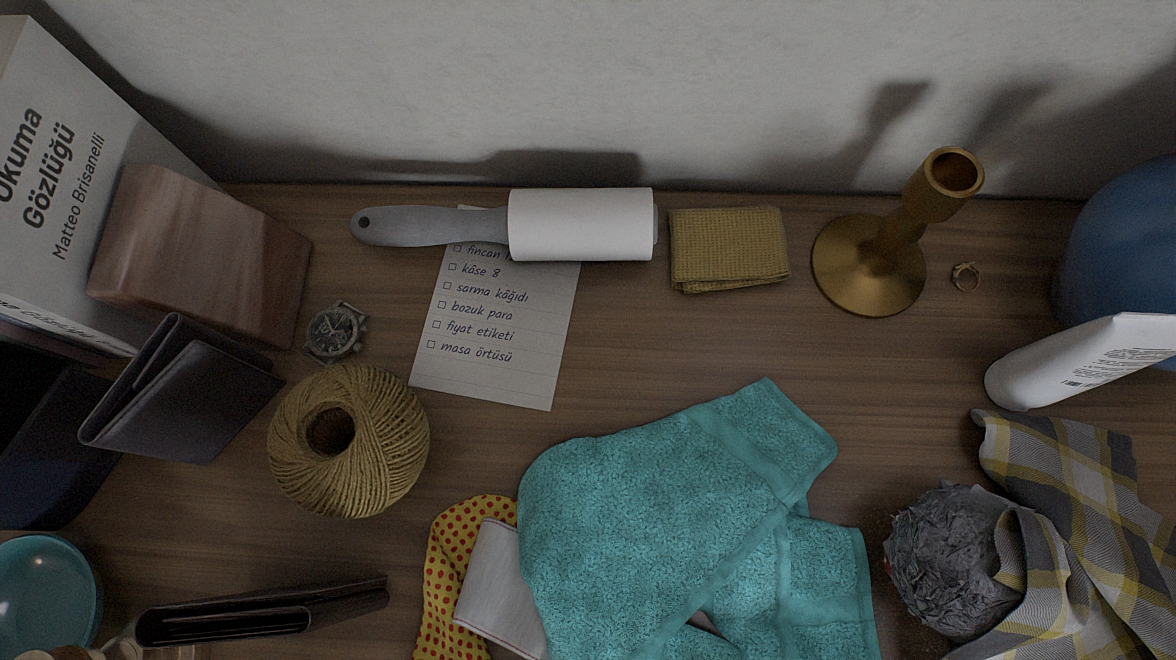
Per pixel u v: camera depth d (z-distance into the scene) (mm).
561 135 443
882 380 443
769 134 430
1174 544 400
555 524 378
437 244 466
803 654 387
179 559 425
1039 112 392
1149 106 380
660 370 452
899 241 405
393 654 401
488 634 389
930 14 325
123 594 419
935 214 361
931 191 348
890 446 429
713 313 464
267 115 436
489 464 437
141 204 381
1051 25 326
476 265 483
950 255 471
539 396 449
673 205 493
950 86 375
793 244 479
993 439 401
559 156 468
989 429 402
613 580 373
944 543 337
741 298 467
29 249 333
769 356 452
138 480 443
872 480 423
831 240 469
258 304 437
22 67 324
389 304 477
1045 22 325
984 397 437
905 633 393
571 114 420
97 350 449
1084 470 403
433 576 394
